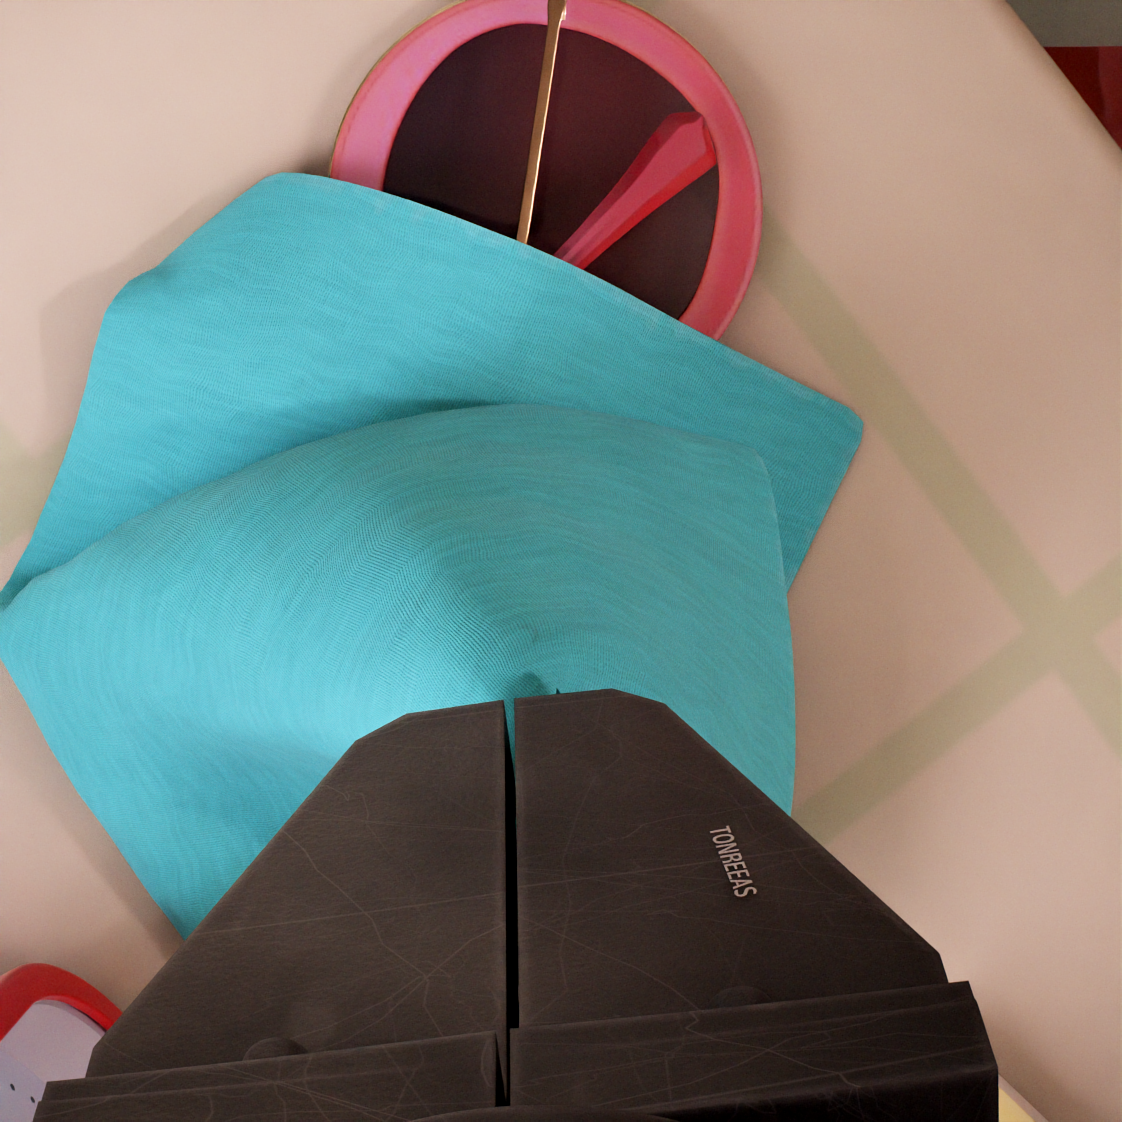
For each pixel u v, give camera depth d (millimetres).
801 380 333
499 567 264
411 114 332
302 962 198
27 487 354
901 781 339
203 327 330
